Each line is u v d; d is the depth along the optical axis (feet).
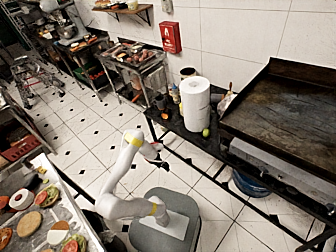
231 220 4.956
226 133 3.541
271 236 4.556
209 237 4.768
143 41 7.237
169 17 5.581
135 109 9.167
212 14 4.565
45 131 9.179
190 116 4.312
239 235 4.686
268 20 3.797
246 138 3.349
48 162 3.809
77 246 2.373
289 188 2.965
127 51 6.806
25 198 3.065
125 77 10.520
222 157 4.032
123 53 6.896
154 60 6.382
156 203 3.533
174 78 7.288
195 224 4.158
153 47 6.887
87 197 5.398
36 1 9.935
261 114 3.527
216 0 4.288
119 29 7.919
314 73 3.756
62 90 11.971
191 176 6.070
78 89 11.686
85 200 6.122
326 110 3.324
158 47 6.682
